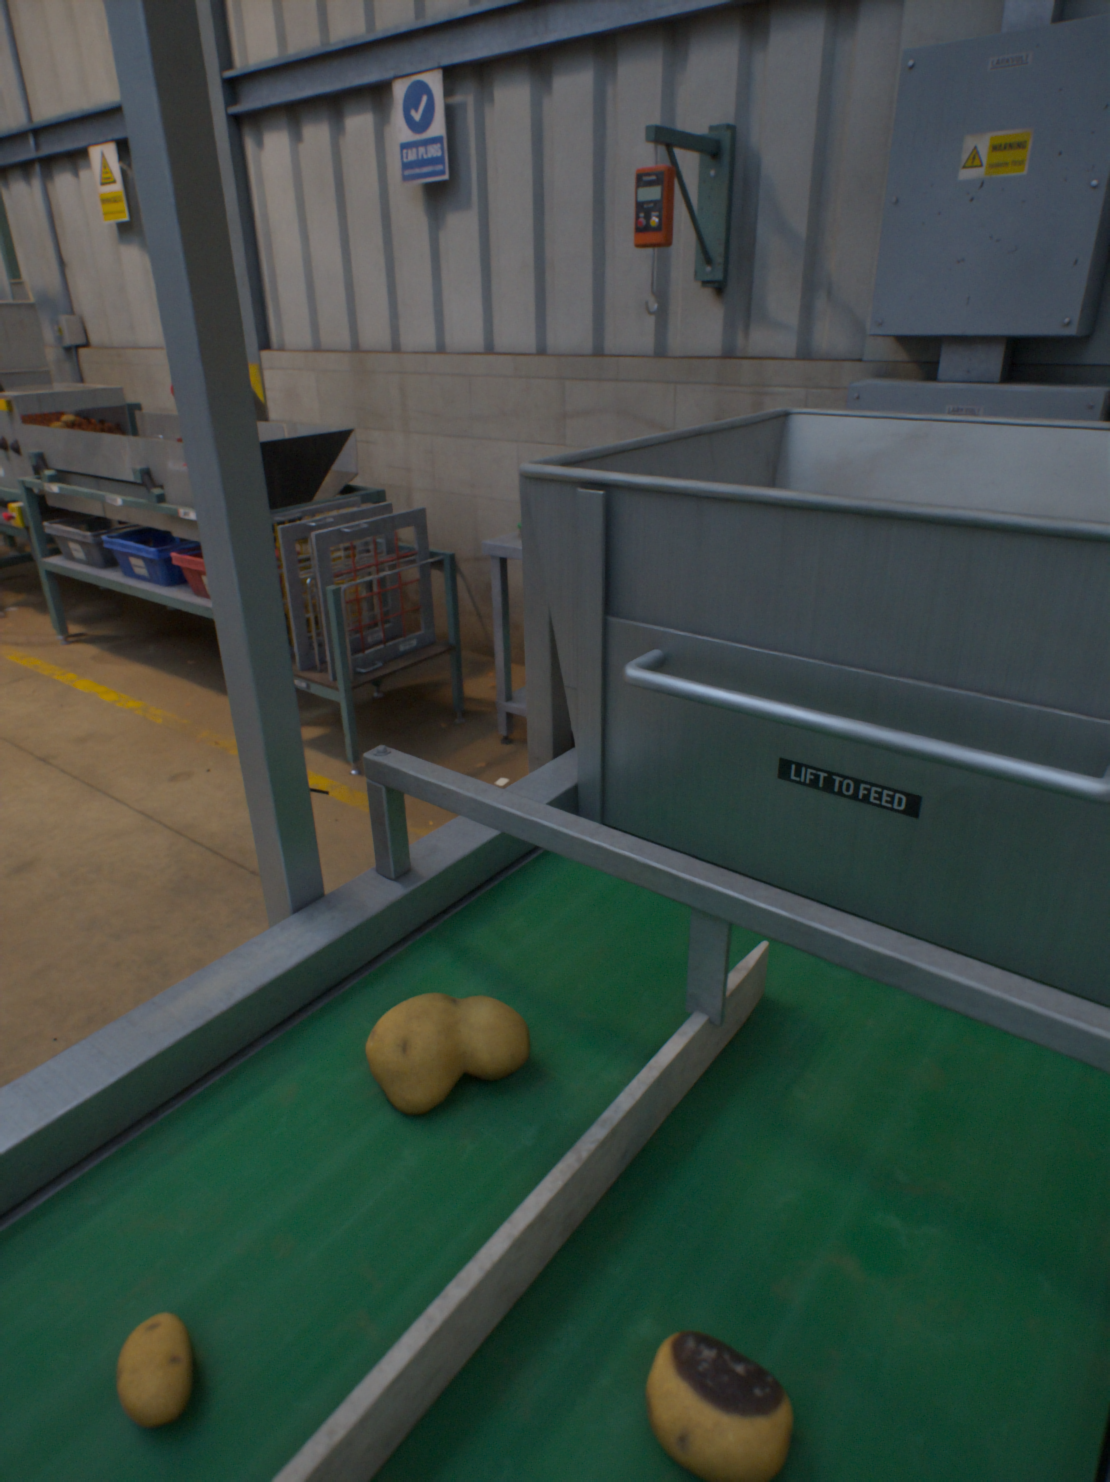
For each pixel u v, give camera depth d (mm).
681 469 1161
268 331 4189
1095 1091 678
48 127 4657
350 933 793
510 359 3358
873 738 724
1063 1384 496
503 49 2963
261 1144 649
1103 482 1126
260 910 2319
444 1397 496
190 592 3512
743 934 854
